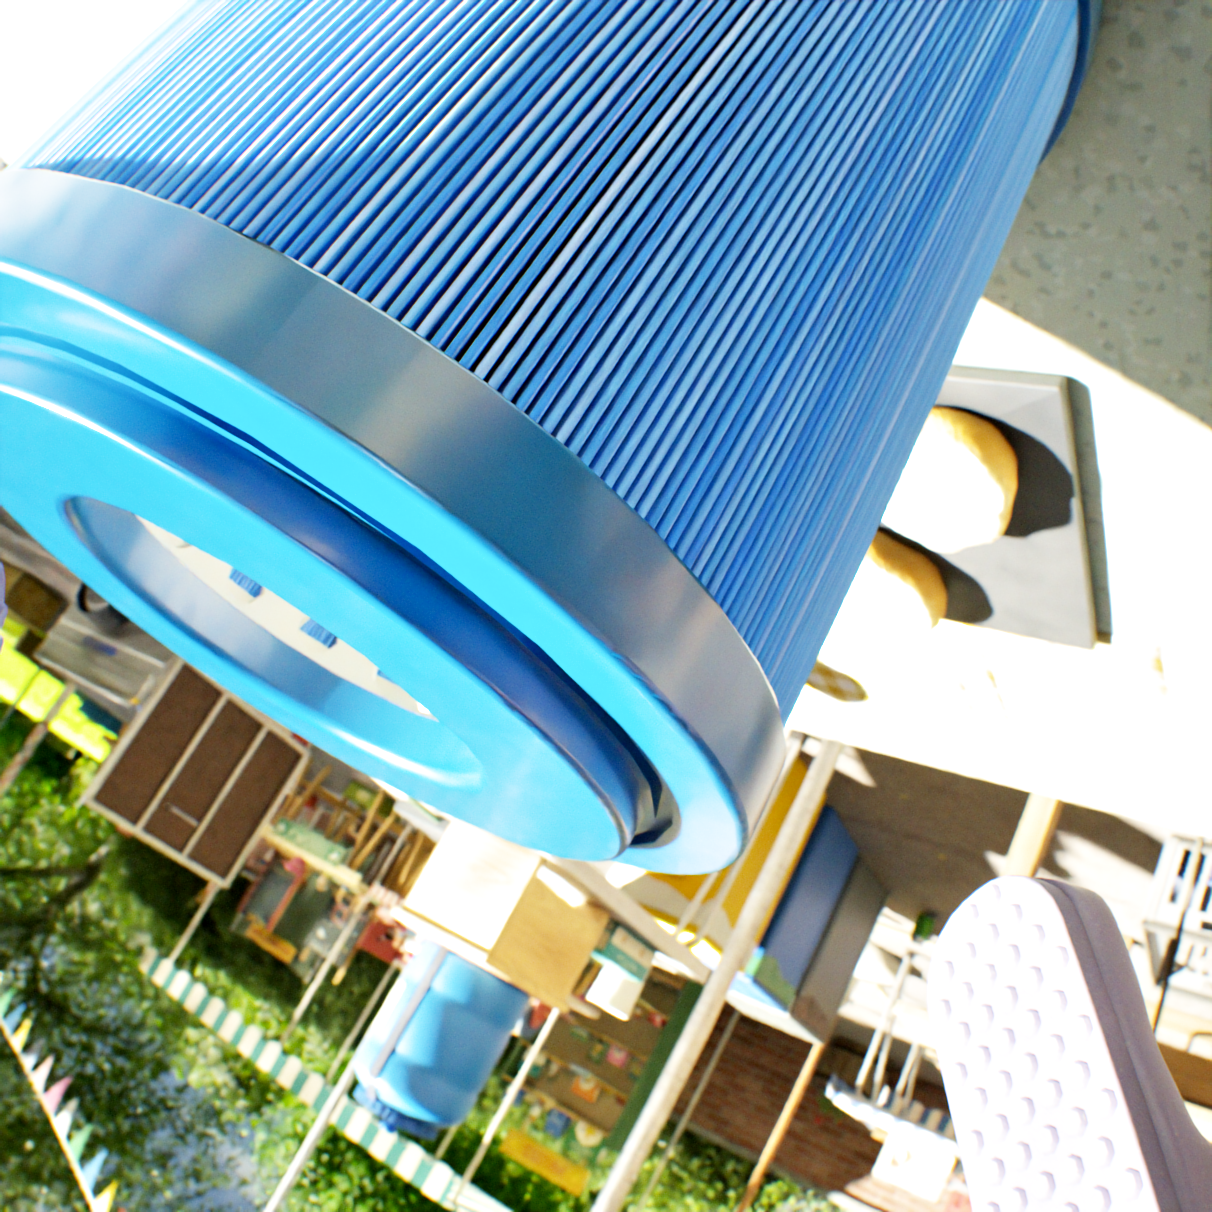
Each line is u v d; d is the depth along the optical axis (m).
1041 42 0.204
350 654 0.234
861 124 0.156
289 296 0.111
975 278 0.198
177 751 4.769
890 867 3.541
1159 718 0.505
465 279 0.121
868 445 0.168
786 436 0.148
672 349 0.132
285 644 0.230
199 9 0.147
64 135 0.136
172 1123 13.081
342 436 0.109
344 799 8.896
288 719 0.240
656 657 0.127
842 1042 7.615
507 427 0.116
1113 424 0.363
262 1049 6.871
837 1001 3.628
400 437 0.111
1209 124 0.252
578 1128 7.485
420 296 0.119
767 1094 8.196
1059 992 0.106
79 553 0.200
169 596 0.215
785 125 0.147
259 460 0.123
